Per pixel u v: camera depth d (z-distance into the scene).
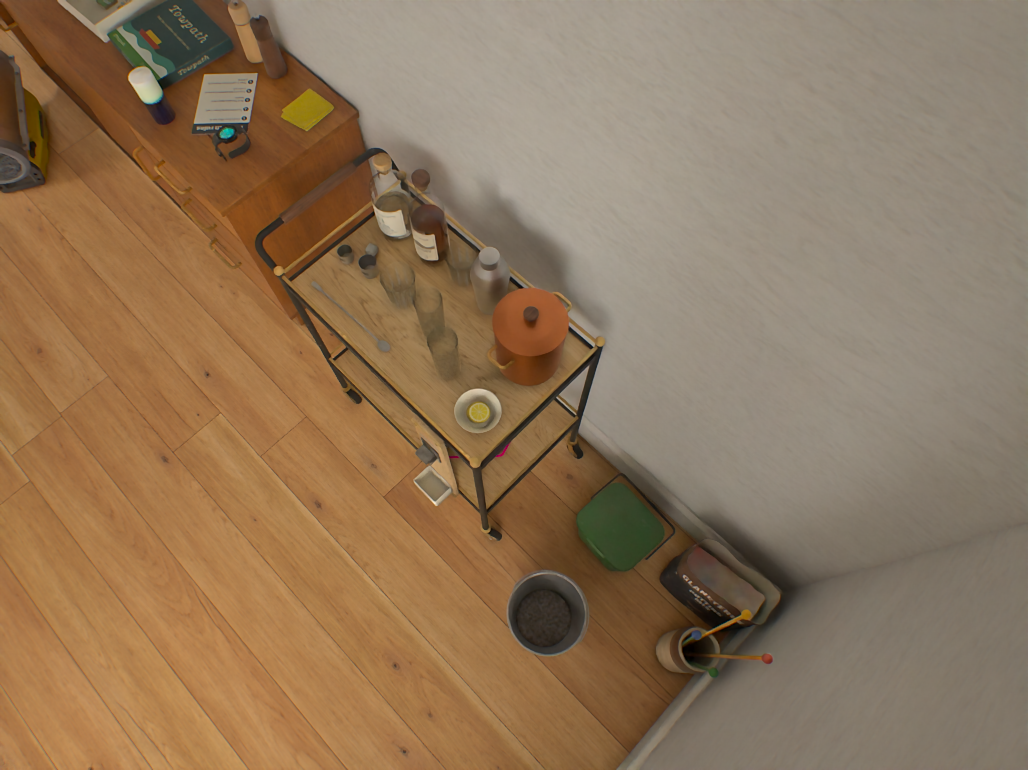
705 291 1.260
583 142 1.221
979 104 0.687
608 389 1.920
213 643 2.088
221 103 1.856
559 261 1.605
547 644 2.077
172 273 2.586
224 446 2.326
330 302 1.667
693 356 1.453
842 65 0.767
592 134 1.186
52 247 2.635
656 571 2.158
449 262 1.707
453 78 1.392
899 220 0.851
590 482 2.268
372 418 2.359
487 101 1.359
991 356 0.888
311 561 2.179
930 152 0.760
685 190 1.109
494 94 1.323
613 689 2.030
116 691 2.038
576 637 1.917
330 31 1.654
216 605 2.130
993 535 1.115
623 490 2.053
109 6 1.996
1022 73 0.639
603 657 2.064
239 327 2.496
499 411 1.526
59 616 2.120
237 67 1.907
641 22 0.936
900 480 1.216
